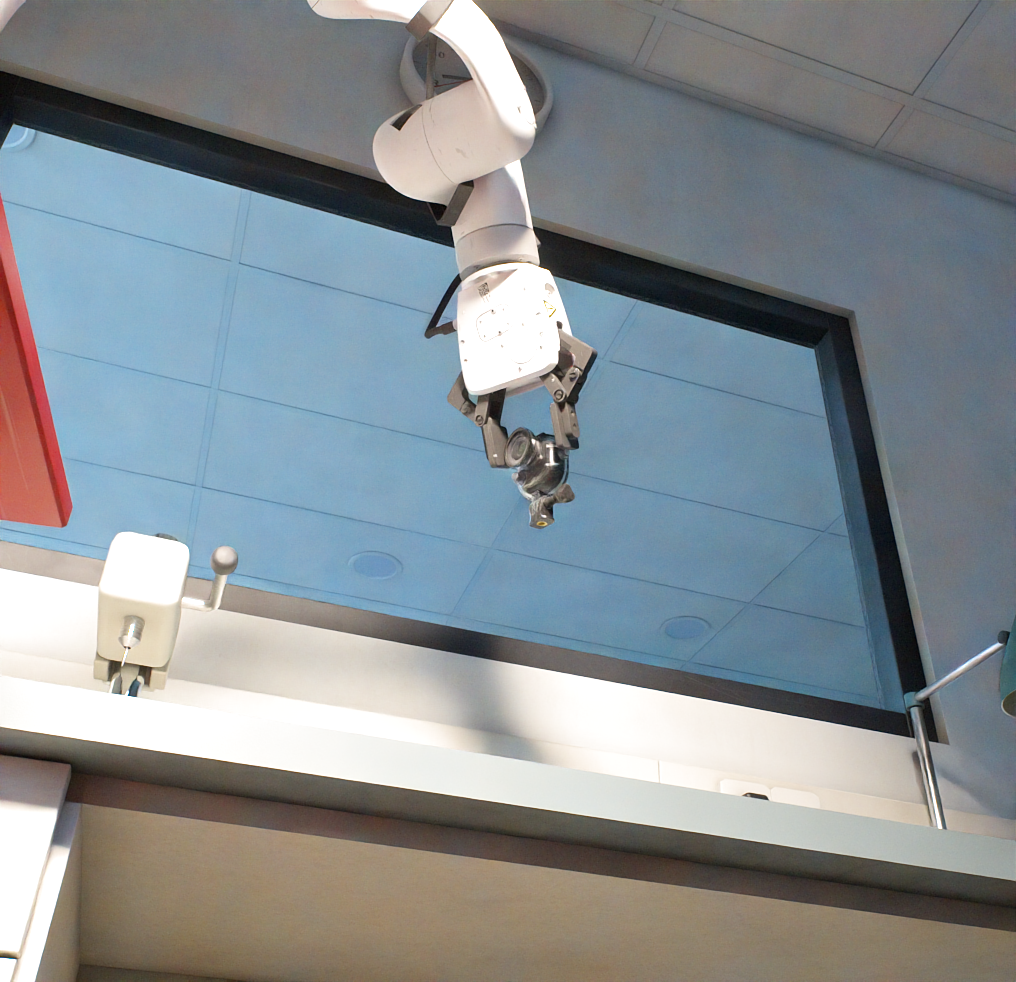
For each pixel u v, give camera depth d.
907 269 2.222
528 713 1.364
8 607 1.221
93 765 0.647
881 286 2.157
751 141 2.300
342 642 1.334
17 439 0.383
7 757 0.631
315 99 1.900
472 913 0.823
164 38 1.857
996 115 2.342
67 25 1.795
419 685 1.336
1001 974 0.927
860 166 2.392
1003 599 1.767
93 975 1.012
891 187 2.385
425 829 0.710
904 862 0.748
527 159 2.005
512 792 0.682
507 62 0.875
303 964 0.985
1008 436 2.018
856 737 1.512
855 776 1.475
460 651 1.404
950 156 2.431
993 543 1.836
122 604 0.853
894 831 0.760
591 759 1.300
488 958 0.942
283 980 1.045
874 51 2.230
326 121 1.876
